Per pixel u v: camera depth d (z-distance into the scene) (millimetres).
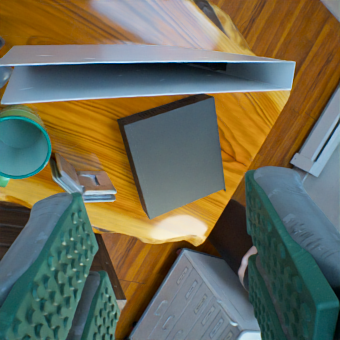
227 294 1439
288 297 58
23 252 65
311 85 1705
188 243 1803
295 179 76
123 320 1847
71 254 76
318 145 1722
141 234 686
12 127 498
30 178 545
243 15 1394
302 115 1764
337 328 54
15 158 475
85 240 86
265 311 83
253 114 678
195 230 743
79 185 498
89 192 502
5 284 57
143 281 1784
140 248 1682
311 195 1748
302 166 1762
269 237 68
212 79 325
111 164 595
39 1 448
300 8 1492
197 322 1434
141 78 317
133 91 247
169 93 243
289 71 284
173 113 555
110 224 646
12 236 673
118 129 574
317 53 1637
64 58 237
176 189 621
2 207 765
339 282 50
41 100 209
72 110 529
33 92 236
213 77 340
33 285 58
